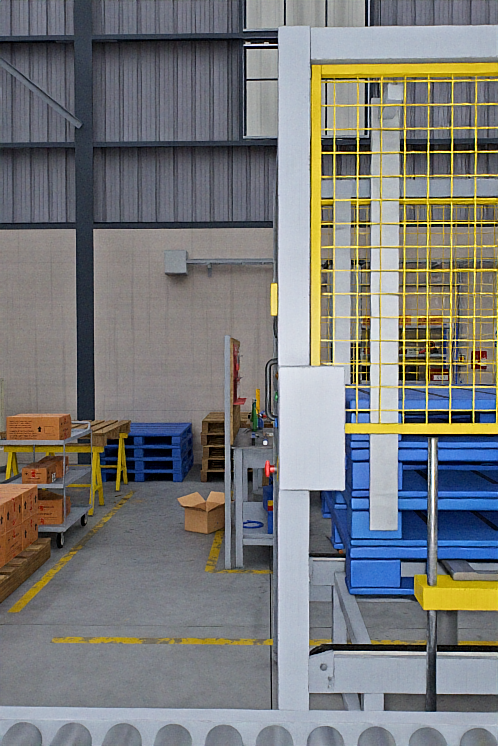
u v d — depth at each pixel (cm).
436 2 864.8
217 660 308.8
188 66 875.3
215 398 866.2
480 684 189.0
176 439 744.6
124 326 866.7
